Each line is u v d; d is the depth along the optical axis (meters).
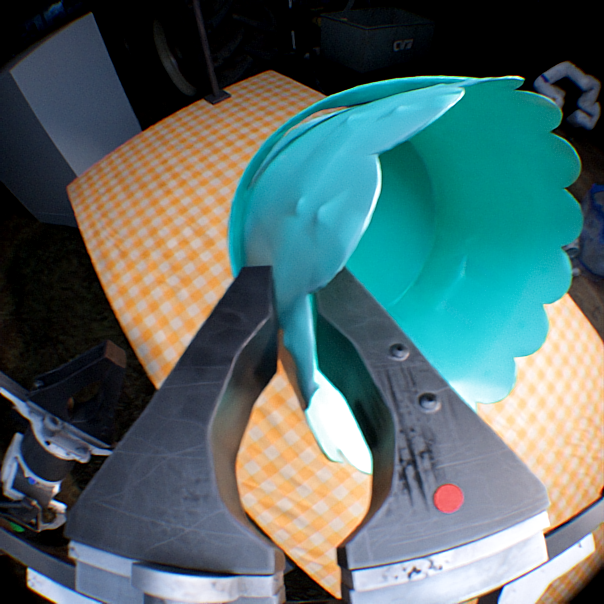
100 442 0.209
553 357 0.442
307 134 0.129
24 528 0.170
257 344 0.076
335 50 1.151
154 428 0.055
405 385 0.061
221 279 0.517
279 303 0.104
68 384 0.180
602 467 0.342
